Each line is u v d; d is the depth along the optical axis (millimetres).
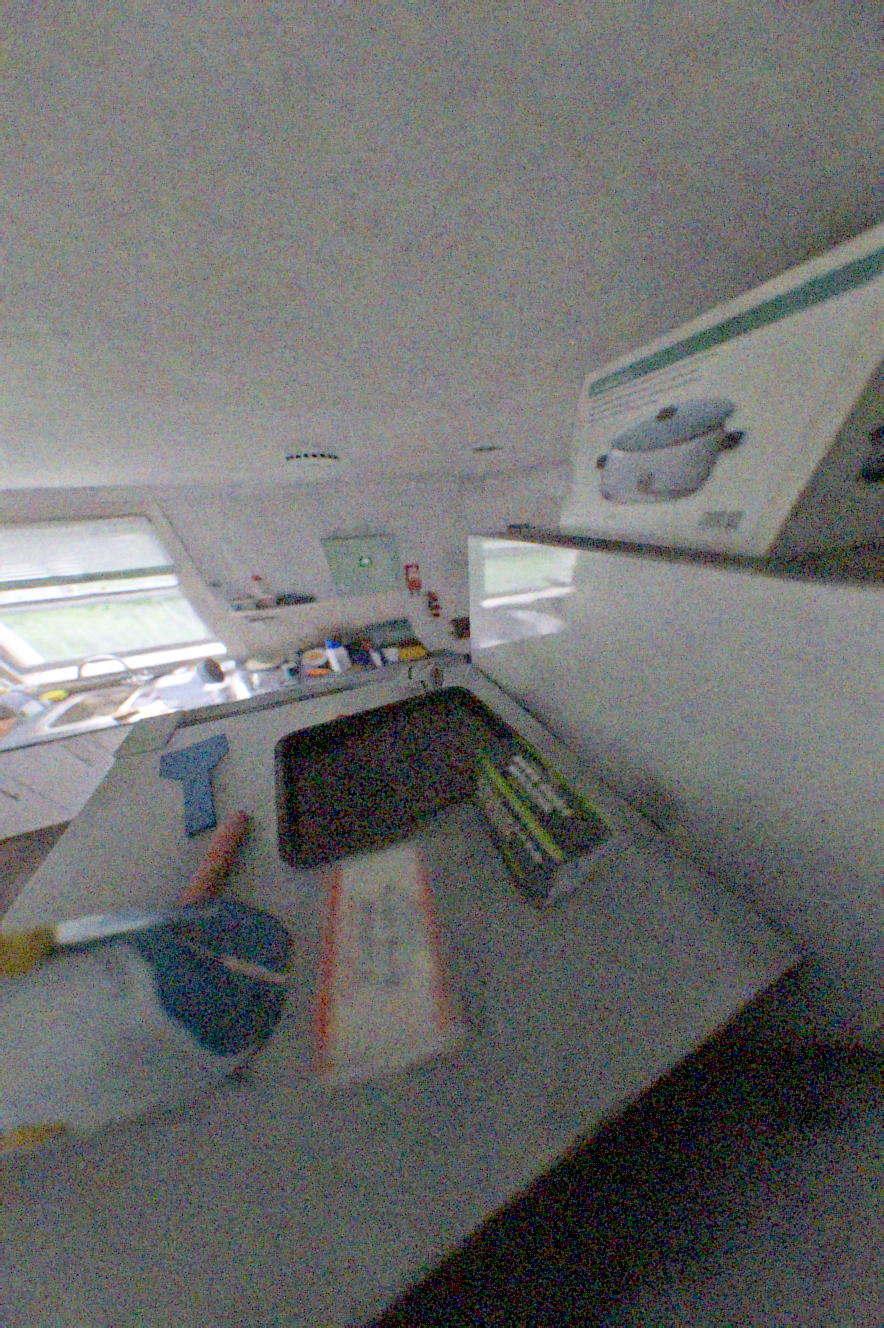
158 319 259
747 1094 257
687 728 263
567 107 132
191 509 1785
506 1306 203
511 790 230
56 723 1802
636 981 223
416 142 141
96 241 183
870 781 172
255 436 687
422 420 626
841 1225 138
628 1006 212
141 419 524
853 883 194
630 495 313
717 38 114
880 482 218
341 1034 99
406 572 2430
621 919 255
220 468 1158
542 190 167
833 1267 127
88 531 1668
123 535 1725
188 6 100
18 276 206
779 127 143
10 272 203
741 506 233
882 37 116
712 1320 134
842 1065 225
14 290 218
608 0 104
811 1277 128
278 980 211
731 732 231
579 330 312
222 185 156
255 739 478
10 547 1592
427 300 253
